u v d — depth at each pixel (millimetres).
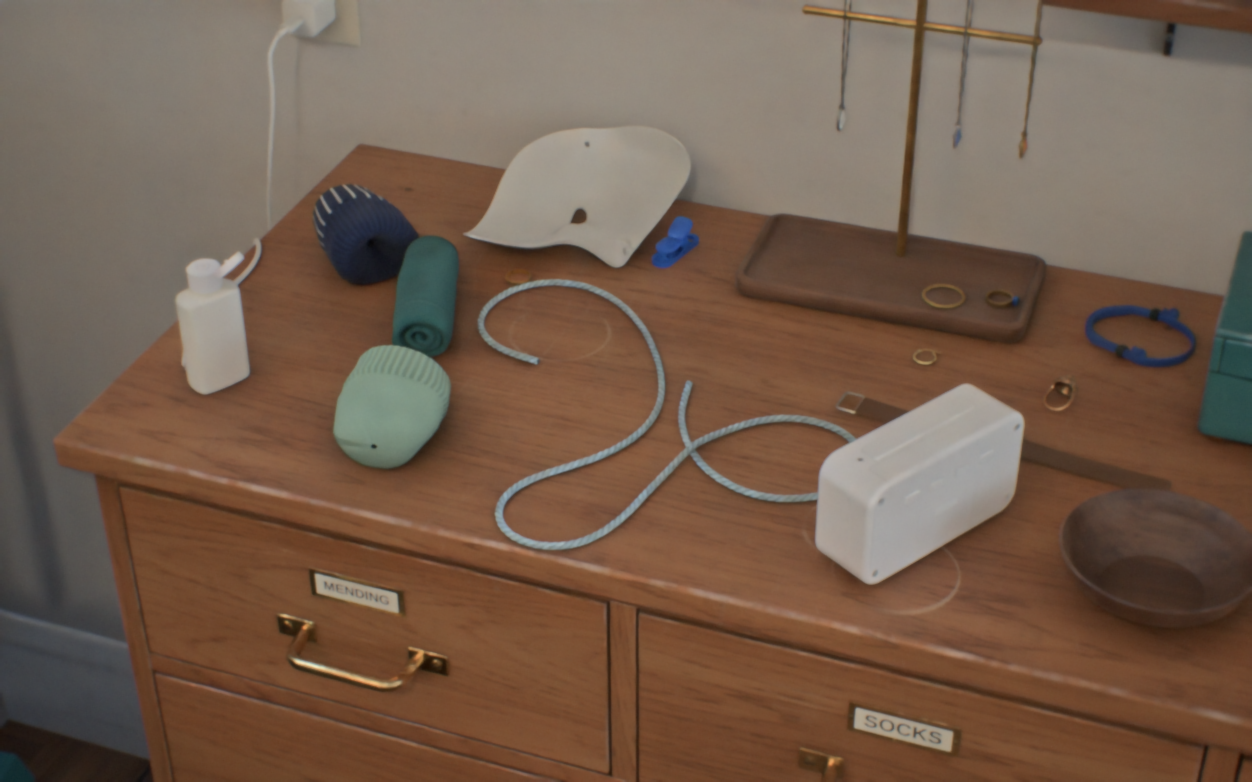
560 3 1588
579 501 1298
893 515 1198
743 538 1265
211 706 1484
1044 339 1453
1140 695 1146
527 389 1404
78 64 1800
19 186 1909
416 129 1706
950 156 1539
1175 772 1188
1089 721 1192
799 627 1208
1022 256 1521
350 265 1495
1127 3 1314
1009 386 1403
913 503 1207
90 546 2163
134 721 2276
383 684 1345
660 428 1364
